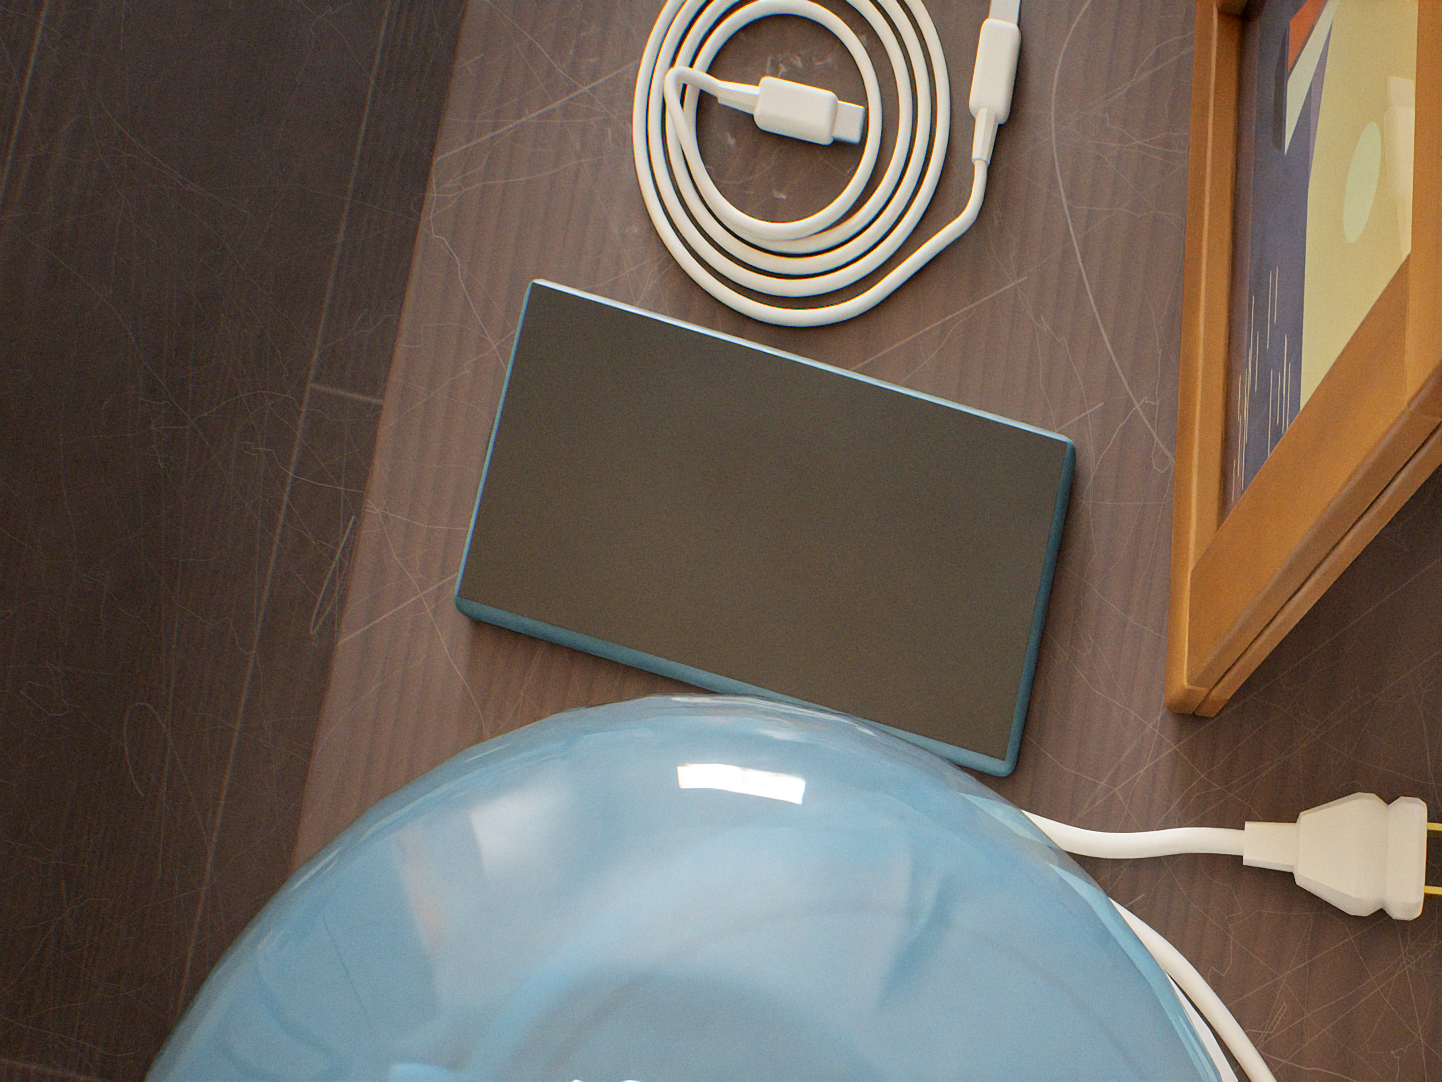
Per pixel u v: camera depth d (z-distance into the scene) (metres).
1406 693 0.539
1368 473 0.375
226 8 1.168
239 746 1.111
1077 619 0.539
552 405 0.532
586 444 0.531
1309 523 0.405
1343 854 0.517
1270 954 0.529
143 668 1.115
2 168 1.151
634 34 0.557
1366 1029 0.527
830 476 0.532
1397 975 0.529
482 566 0.525
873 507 0.531
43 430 1.131
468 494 0.538
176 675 1.115
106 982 1.091
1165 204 0.556
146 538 1.125
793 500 0.531
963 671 0.526
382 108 1.163
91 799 1.104
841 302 0.549
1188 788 0.534
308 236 1.151
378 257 1.151
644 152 0.550
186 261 1.147
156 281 1.145
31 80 1.158
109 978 1.091
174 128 1.157
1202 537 0.516
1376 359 0.368
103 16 1.165
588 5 0.558
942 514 0.531
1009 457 0.534
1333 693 0.539
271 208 1.153
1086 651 0.538
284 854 1.103
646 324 0.536
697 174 0.543
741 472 0.531
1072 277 0.552
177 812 1.105
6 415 1.131
